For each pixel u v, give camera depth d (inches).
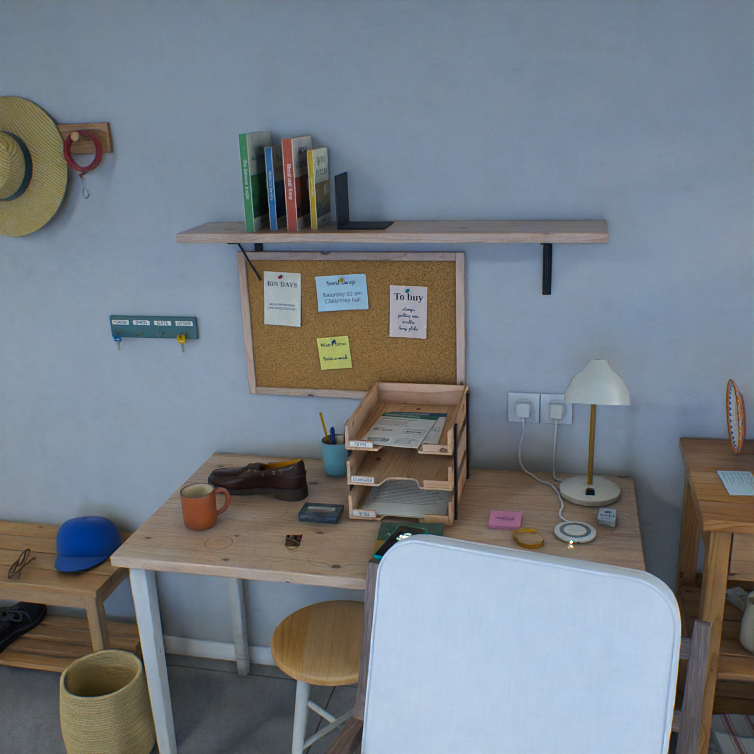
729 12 74.66
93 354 99.88
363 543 78.16
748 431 85.87
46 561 99.64
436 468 83.61
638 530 78.52
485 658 59.88
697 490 75.38
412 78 82.32
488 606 59.85
